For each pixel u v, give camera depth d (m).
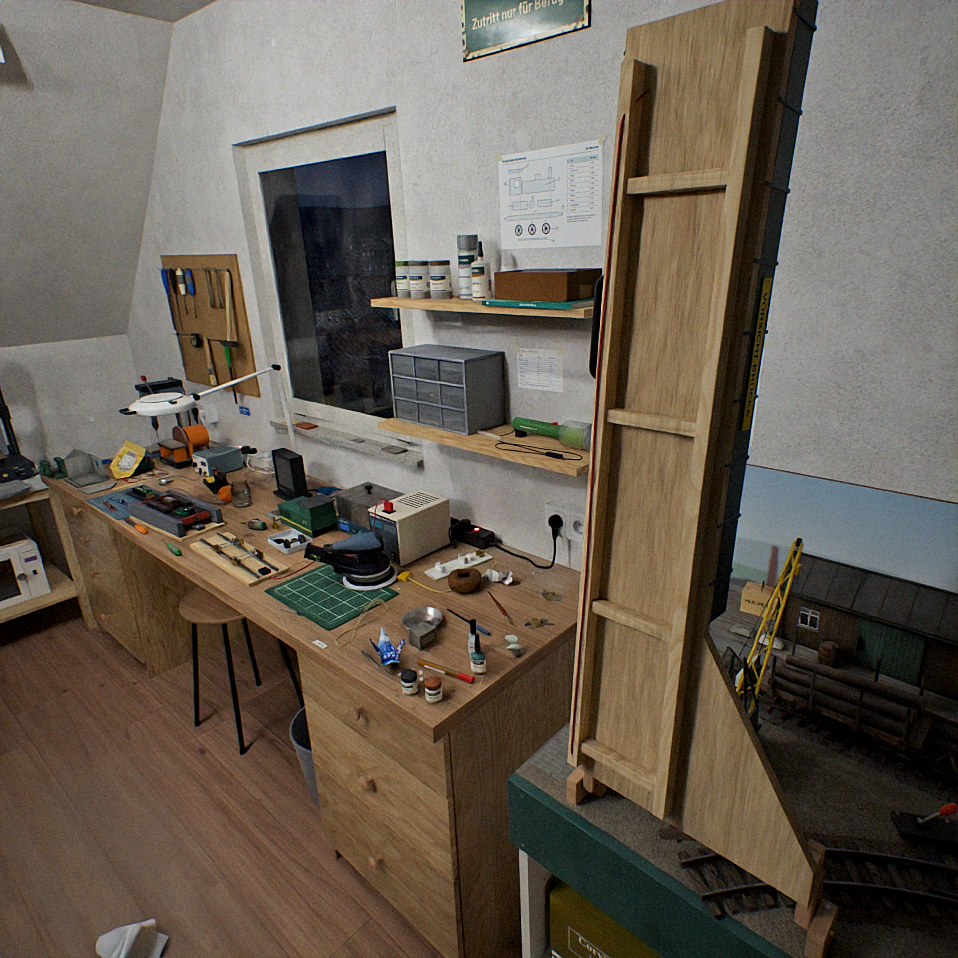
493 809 1.490
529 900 1.152
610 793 1.018
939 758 1.012
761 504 1.385
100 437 3.529
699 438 0.702
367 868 1.726
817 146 1.149
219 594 1.796
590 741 0.904
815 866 0.739
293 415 2.685
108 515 2.316
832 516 1.295
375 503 1.965
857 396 1.212
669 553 0.778
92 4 2.198
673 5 1.244
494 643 1.487
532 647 1.466
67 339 3.325
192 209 2.674
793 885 0.750
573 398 1.645
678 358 0.727
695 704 0.792
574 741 0.903
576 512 1.690
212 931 1.733
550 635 1.507
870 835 0.939
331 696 1.595
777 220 0.677
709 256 0.685
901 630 1.148
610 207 0.725
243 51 2.159
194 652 2.358
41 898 1.851
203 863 1.918
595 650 0.880
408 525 1.827
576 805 0.999
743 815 0.776
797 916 0.798
